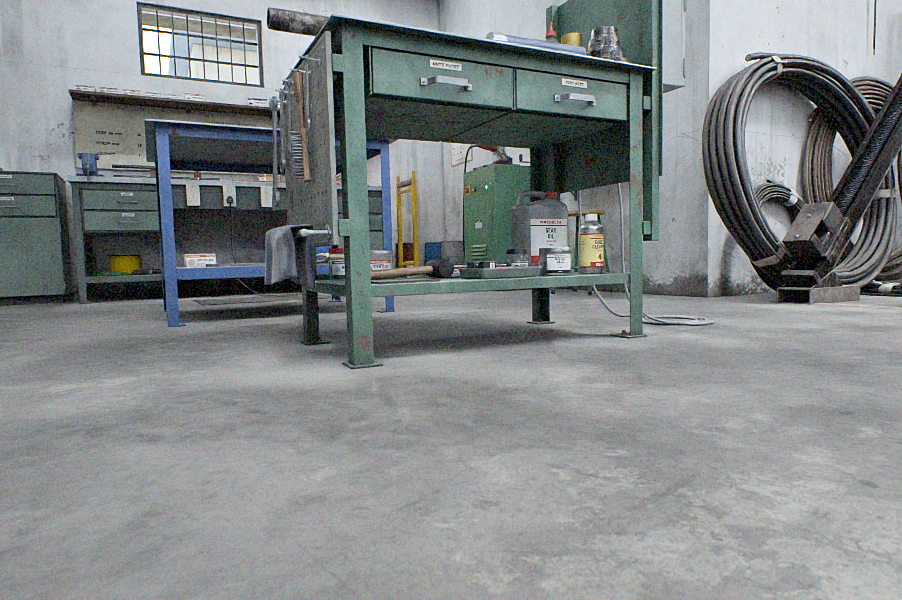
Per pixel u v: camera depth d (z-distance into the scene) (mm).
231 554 532
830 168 3687
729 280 3423
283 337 2050
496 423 928
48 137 4662
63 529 591
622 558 508
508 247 4464
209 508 633
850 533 542
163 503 650
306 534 567
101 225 4216
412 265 5869
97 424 981
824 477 676
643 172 1852
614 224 3986
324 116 1403
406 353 1637
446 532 564
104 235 4674
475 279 1647
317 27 1712
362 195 1415
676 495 637
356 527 580
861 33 3869
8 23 4508
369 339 1444
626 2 1916
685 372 1284
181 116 5053
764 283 3566
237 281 5365
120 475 740
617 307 2871
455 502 633
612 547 528
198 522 600
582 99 1662
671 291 3579
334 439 867
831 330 1882
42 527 597
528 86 1620
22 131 4584
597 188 4116
